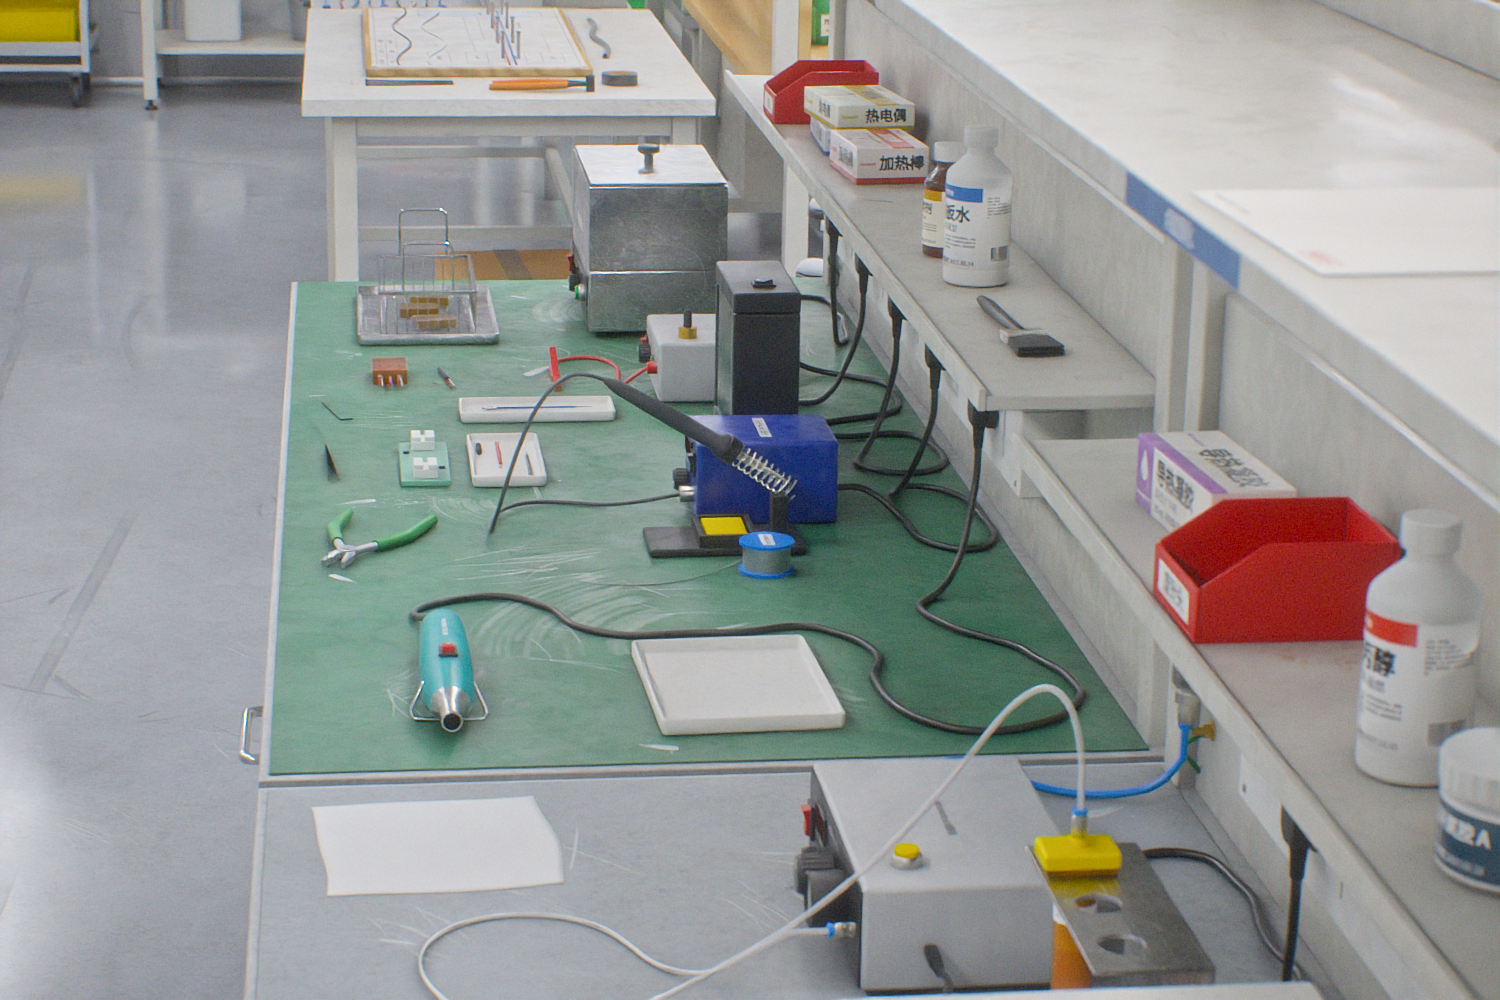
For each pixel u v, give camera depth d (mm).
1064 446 2299
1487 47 1806
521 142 9819
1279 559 1859
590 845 2275
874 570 2928
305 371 3627
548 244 8301
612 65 5661
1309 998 1502
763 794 2377
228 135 9845
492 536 3010
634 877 2220
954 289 2812
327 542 2897
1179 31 1970
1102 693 2610
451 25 6024
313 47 5812
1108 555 2025
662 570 2916
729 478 3044
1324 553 1862
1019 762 2466
